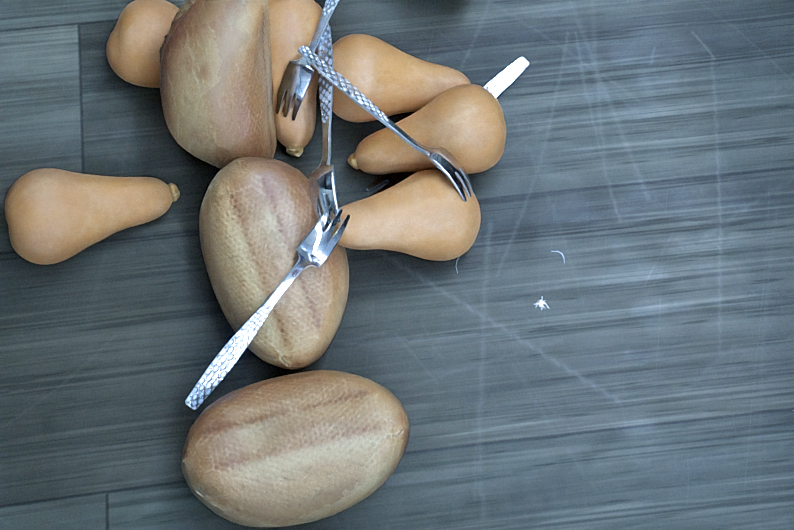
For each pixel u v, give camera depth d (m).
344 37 1.131
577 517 1.058
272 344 1.043
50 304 1.106
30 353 1.092
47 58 1.178
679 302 1.117
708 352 1.103
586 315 1.111
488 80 1.180
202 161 1.149
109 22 1.191
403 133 1.092
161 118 1.162
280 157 1.152
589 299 1.116
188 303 1.108
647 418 1.084
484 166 1.106
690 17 1.205
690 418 1.085
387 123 1.092
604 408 1.086
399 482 1.063
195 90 1.041
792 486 1.070
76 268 1.116
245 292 1.044
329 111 1.091
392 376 1.091
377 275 1.119
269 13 1.126
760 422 1.086
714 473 1.071
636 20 1.203
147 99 1.168
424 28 1.196
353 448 0.998
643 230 1.137
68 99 1.166
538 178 1.151
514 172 1.152
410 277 1.119
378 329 1.104
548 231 1.135
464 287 1.117
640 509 1.061
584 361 1.099
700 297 1.119
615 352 1.102
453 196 1.076
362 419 1.004
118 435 1.072
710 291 1.121
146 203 1.104
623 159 1.158
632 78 1.184
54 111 1.162
